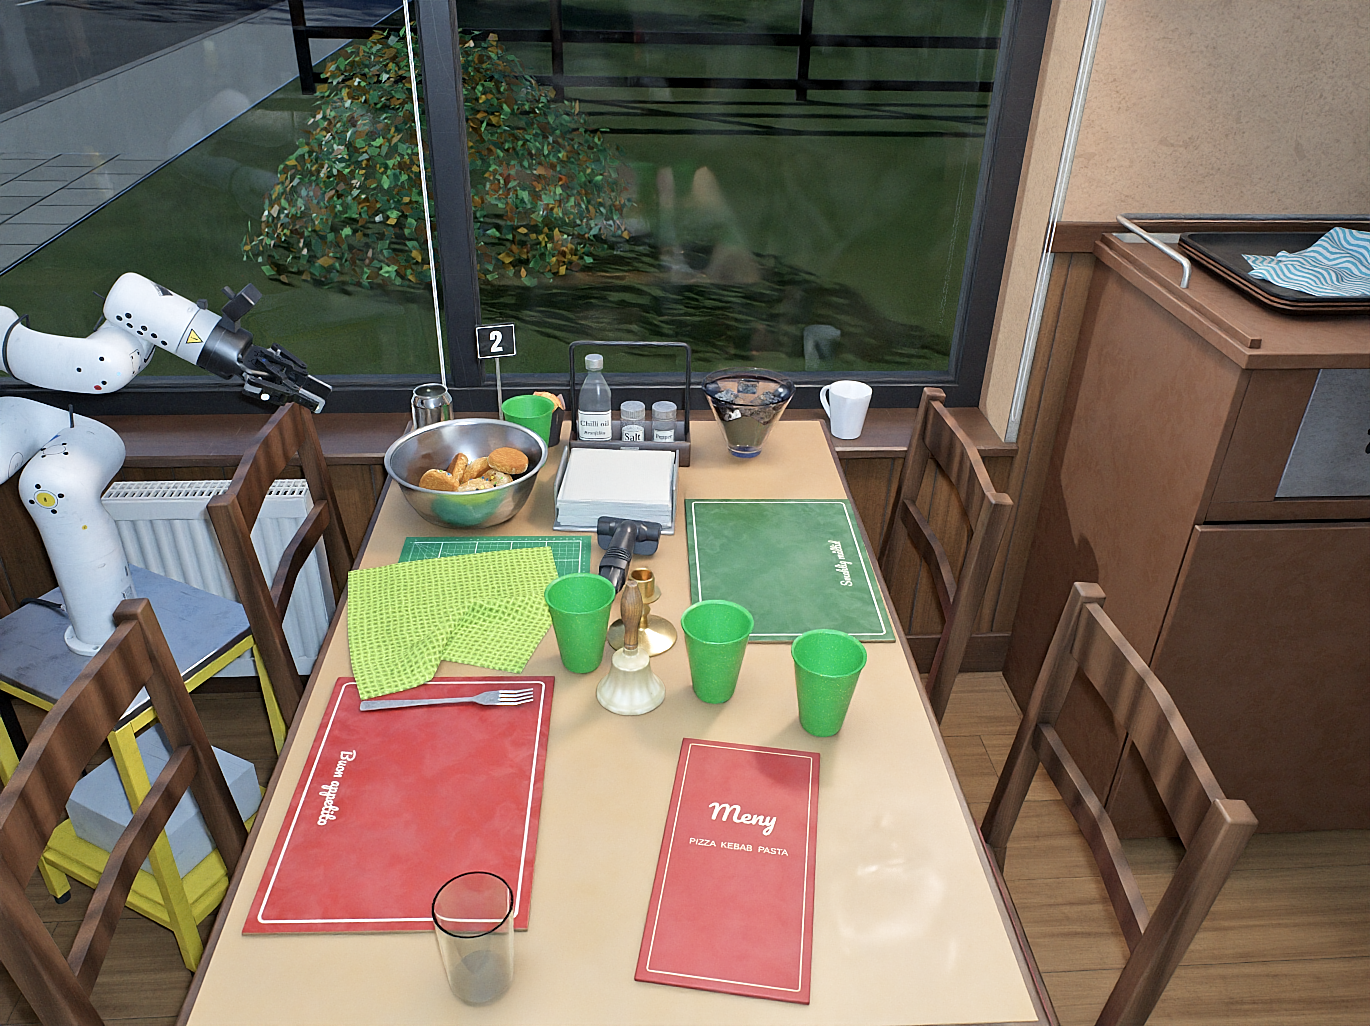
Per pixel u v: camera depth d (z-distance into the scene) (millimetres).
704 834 1077
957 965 959
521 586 1444
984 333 2230
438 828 1076
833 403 2136
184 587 1734
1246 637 1758
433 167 1982
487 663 1306
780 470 1756
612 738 1201
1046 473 2227
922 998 930
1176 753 1065
